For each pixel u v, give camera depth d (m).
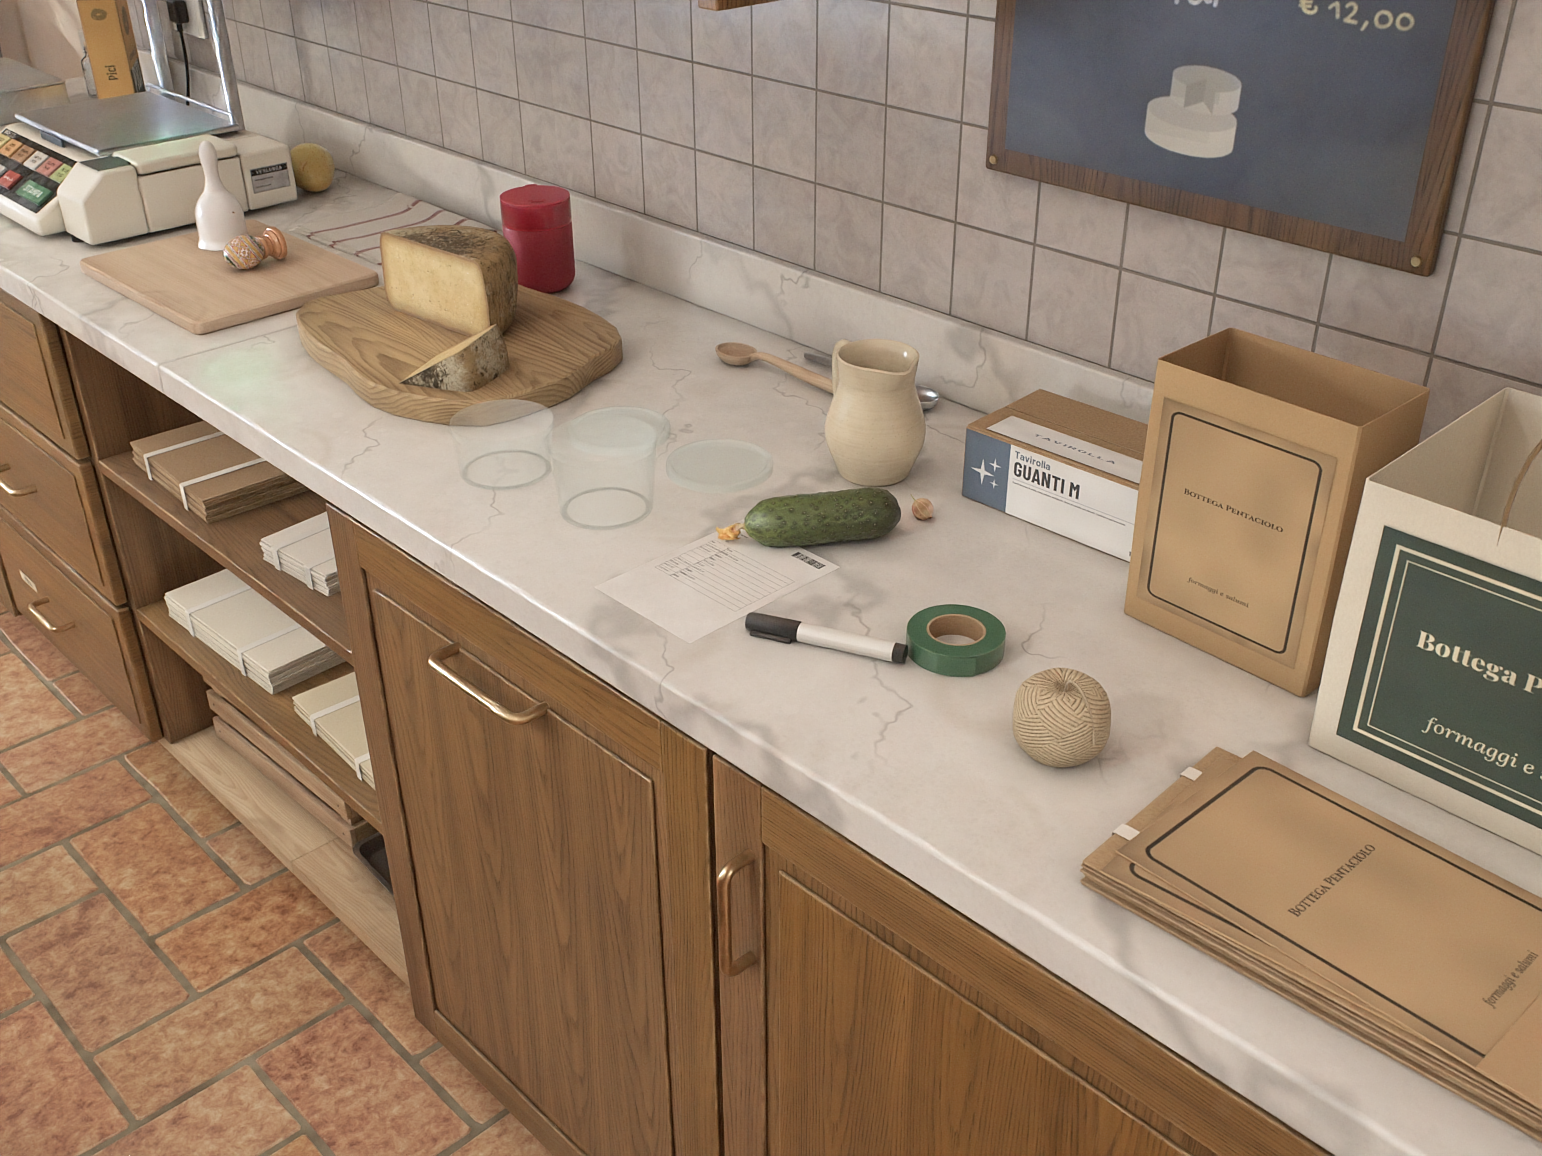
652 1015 1.415
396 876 1.782
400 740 1.624
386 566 1.487
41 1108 1.933
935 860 1.007
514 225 1.888
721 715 1.140
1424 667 1.008
